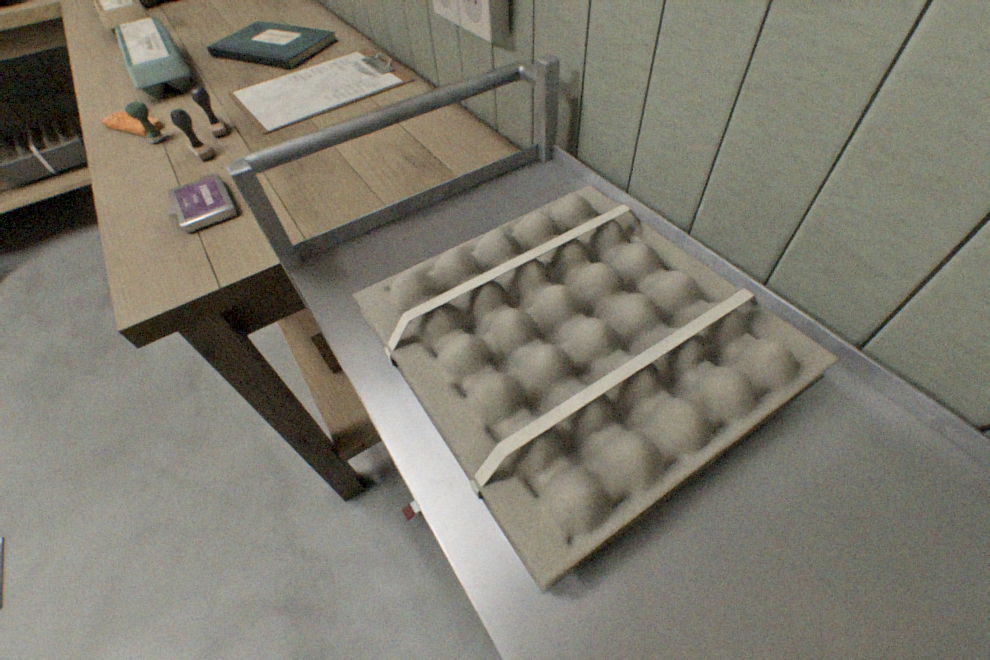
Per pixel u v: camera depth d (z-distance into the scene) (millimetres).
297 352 1247
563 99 631
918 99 319
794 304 478
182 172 782
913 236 360
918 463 364
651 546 338
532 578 306
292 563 1146
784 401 349
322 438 992
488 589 327
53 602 1122
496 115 801
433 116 852
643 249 426
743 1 384
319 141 517
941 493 349
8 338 1668
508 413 348
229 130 863
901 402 392
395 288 428
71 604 1117
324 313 498
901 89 325
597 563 333
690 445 324
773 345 353
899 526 337
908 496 349
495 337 392
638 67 503
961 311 358
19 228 2080
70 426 1426
